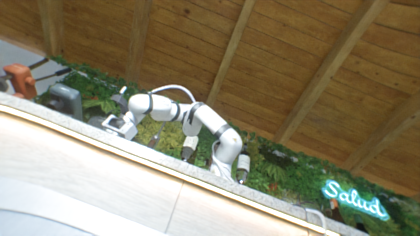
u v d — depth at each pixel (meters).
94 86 1.802
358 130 2.151
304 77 1.978
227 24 1.859
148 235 0.442
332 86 1.977
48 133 0.531
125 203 0.475
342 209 1.682
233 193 0.546
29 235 0.392
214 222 0.507
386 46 1.747
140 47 1.996
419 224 1.885
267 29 1.828
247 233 0.513
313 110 2.124
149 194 0.505
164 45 2.041
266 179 1.691
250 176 1.660
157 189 0.520
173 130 1.708
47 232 0.399
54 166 0.481
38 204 0.421
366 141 2.162
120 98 0.807
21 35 2.235
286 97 2.102
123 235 0.428
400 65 1.803
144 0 1.716
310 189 1.736
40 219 0.409
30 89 1.059
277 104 2.154
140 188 0.509
